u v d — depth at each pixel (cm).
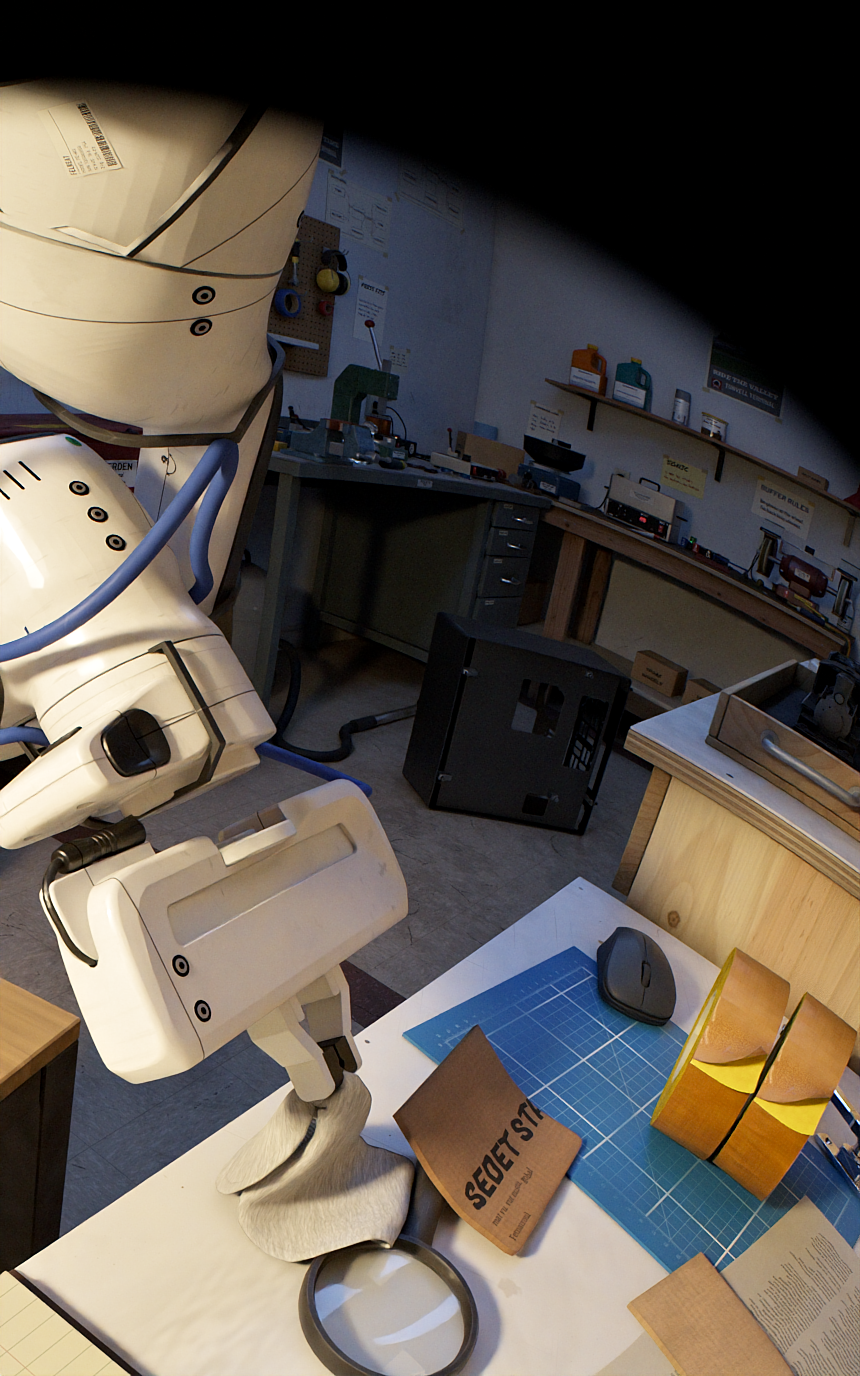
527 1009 58.9
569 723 220.2
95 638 34.6
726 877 62.6
